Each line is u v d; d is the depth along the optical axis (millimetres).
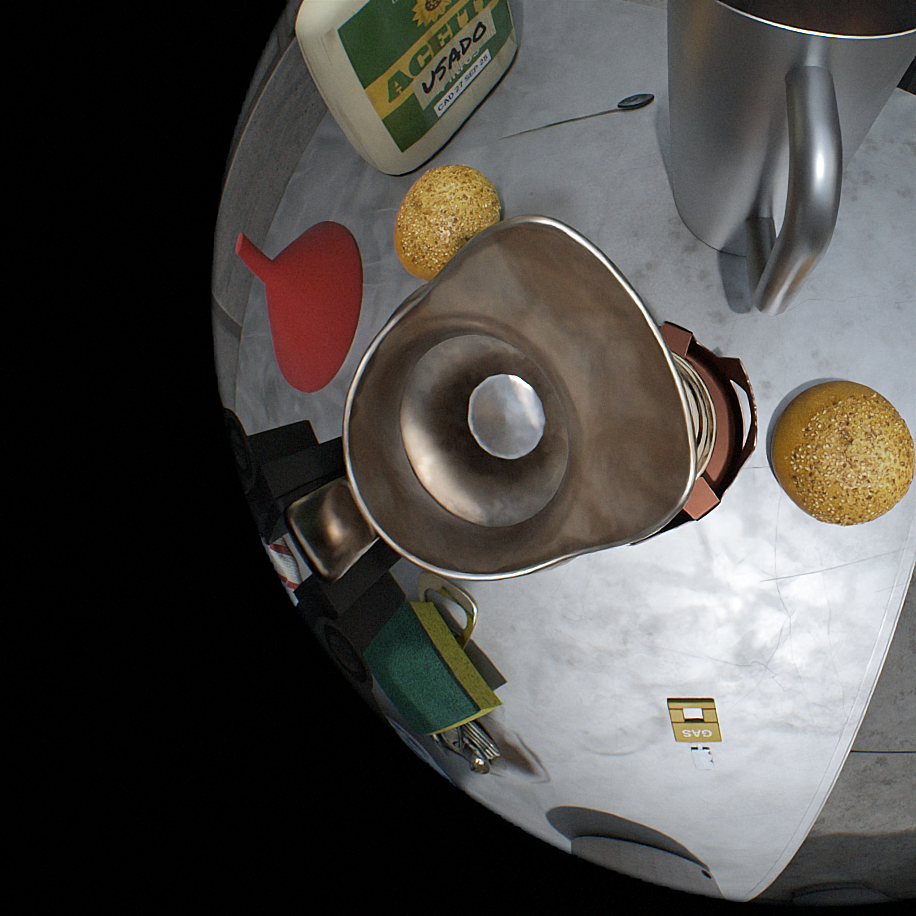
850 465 230
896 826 777
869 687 224
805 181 133
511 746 151
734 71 149
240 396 141
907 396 285
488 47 248
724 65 148
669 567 226
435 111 230
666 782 173
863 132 200
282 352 163
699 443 208
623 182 285
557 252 67
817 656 226
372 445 58
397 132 210
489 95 281
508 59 280
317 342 182
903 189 330
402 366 71
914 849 724
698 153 204
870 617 239
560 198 272
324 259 191
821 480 228
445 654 146
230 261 127
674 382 70
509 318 73
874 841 738
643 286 269
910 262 313
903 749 904
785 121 168
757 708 207
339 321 197
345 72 143
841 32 226
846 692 221
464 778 105
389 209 239
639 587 218
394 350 64
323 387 191
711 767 183
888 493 234
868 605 242
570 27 313
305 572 130
